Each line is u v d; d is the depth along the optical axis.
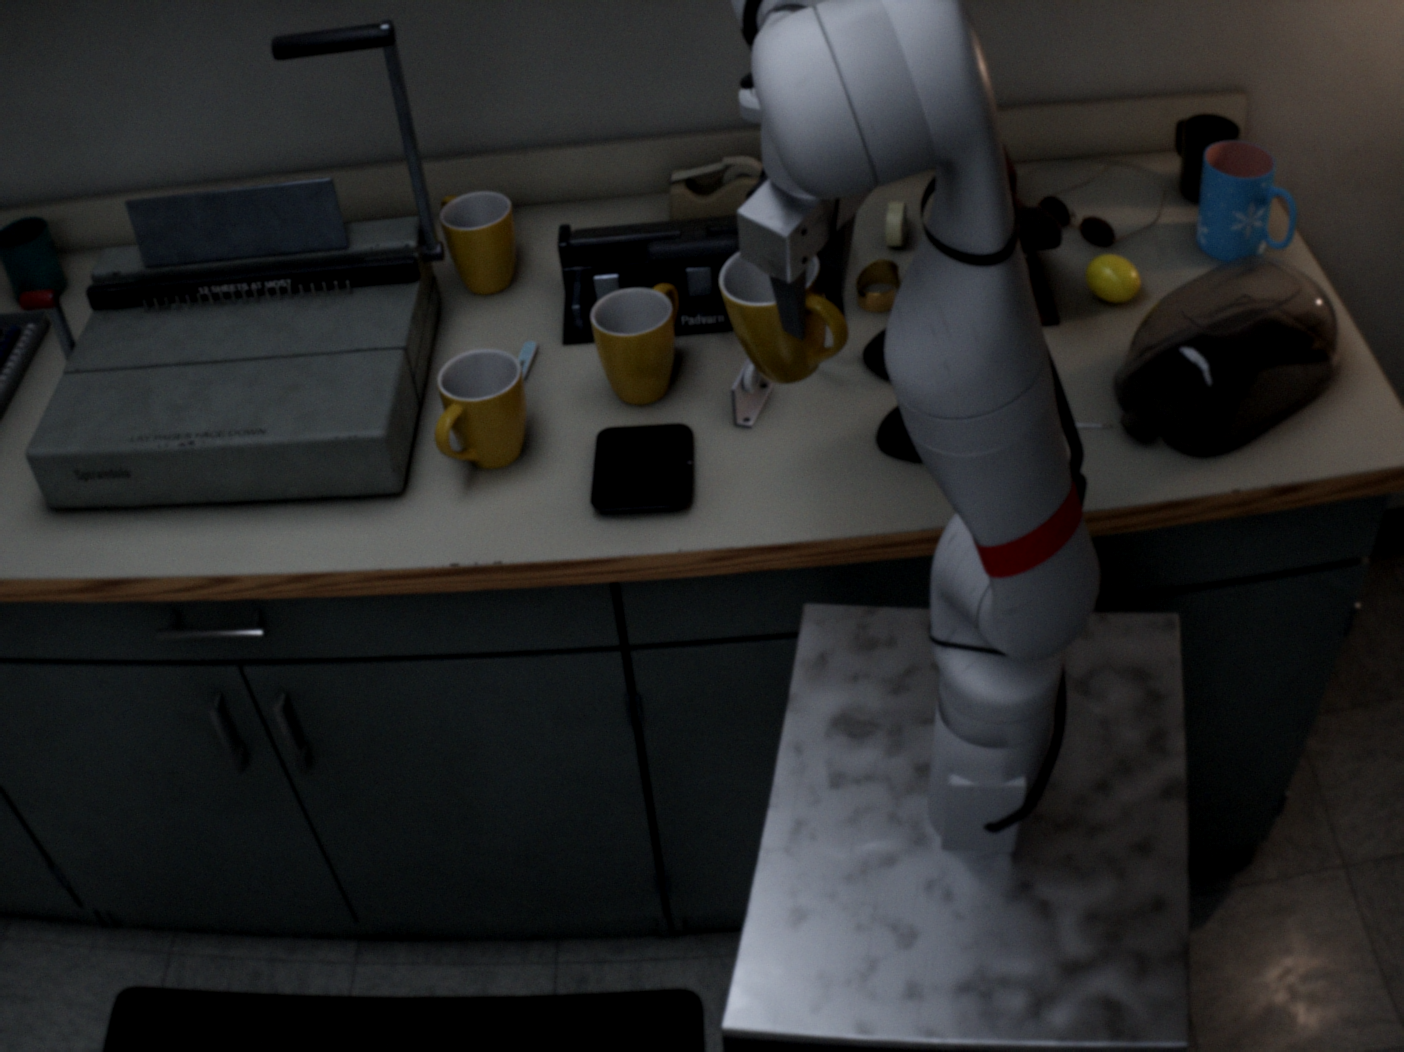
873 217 1.868
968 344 0.744
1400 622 2.191
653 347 1.565
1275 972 1.720
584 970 1.966
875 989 0.981
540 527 1.482
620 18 1.871
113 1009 1.967
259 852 1.887
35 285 1.962
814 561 1.423
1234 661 1.587
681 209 1.901
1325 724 2.060
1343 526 1.458
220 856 1.902
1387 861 1.818
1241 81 1.853
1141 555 1.488
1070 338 1.602
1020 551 0.847
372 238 1.734
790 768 1.177
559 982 1.954
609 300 1.618
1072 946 0.975
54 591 1.517
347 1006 1.943
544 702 1.657
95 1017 1.959
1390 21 1.777
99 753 1.783
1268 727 1.662
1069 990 0.943
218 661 1.666
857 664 1.261
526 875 1.874
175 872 1.940
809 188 0.678
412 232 1.733
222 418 1.548
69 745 1.780
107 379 1.639
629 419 1.605
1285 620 1.546
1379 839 1.853
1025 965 0.971
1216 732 1.666
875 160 0.661
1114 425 1.470
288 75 1.941
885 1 0.655
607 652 1.604
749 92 1.138
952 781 1.029
